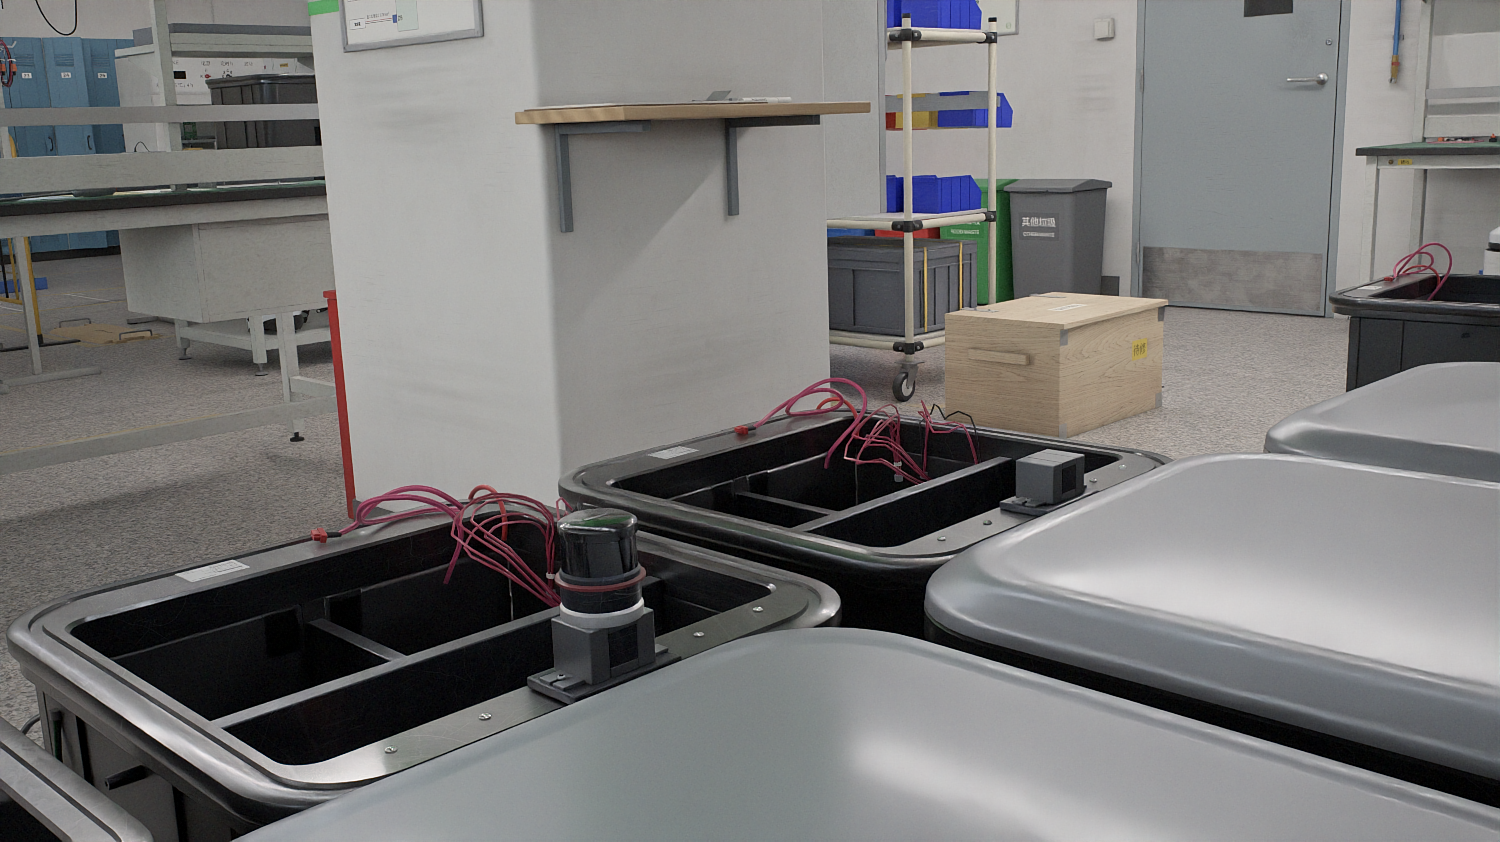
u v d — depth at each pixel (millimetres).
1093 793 658
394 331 2708
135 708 980
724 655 867
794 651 870
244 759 898
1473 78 5502
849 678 814
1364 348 2828
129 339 6673
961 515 1642
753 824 635
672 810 654
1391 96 5728
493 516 1456
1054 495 1378
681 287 2556
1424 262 5749
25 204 3177
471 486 2612
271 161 3594
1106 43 6577
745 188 2644
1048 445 1671
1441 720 770
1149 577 974
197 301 3580
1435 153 5043
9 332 7122
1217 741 727
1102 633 913
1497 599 892
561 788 688
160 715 976
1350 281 5973
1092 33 6618
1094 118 6688
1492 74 5453
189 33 3443
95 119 3296
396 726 1109
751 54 2612
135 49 3489
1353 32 5789
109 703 992
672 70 2476
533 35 2259
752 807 652
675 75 2483
